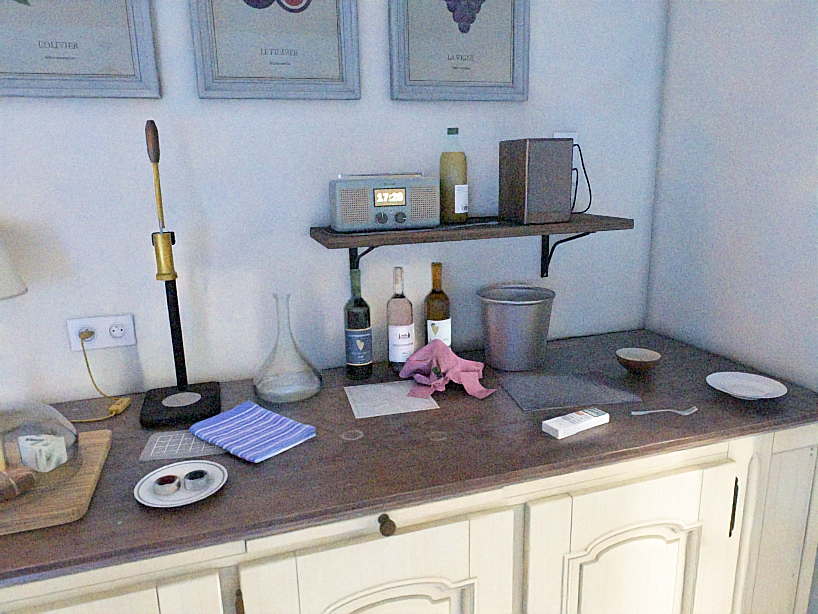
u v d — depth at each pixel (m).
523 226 1.527
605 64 1.794
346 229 1.432
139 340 1.554
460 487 1.070
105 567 0.919
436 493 1.055
